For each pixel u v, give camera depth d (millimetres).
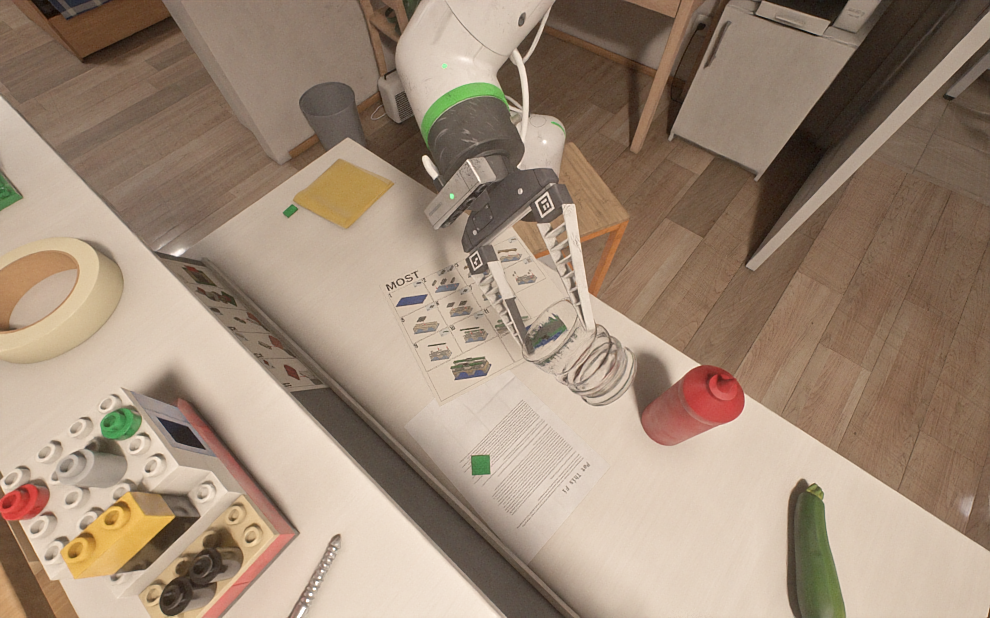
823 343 1542
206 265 870
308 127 2094
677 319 1609
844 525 619
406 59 436
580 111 2220
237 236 925
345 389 746
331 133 1909
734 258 1736
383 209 950
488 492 656
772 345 1544
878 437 1376
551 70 2403
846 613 568
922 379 1464
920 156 1982
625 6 2187
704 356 1532
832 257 1722
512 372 751
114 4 2544
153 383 294
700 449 677
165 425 233
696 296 1655
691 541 615
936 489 1296
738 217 1840
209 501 214
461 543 572
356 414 707
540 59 2458
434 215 426
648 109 1842
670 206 1883
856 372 1484
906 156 1984
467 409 721
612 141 2100
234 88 1727
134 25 2667
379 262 878
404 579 233
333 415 662
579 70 2395
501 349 772
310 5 1771
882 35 1636
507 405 722
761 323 1589
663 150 2057
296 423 277
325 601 229
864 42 1683
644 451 678
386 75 2027
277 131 1979
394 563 237
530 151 911
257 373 295
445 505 628
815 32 1403
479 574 538
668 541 616
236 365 299
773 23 1480
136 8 2629
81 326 305
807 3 1422
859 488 642
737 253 1748
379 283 853
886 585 582
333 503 253
